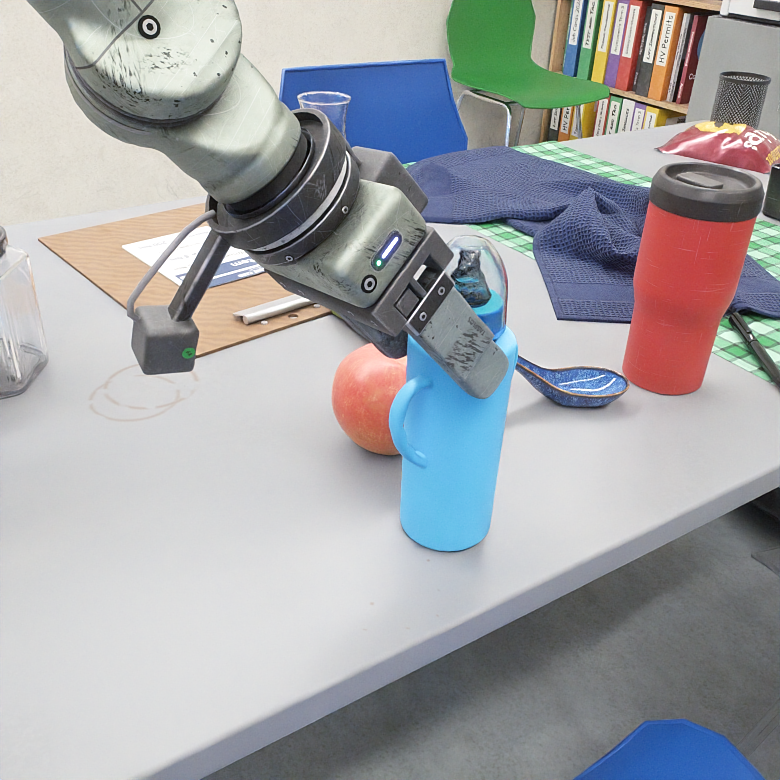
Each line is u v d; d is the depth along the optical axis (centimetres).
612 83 323.4
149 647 44.8
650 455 61.8
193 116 31.8
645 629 144.0
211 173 33.4
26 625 45.7
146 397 65.9
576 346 76.0
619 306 82.9
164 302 79.7
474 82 308.3
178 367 37.5
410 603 48.2
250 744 41.8
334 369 70.8
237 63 33.3
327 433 62.6
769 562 90.1
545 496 57.2
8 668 43.2
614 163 127.3
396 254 36.2
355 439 58.9
